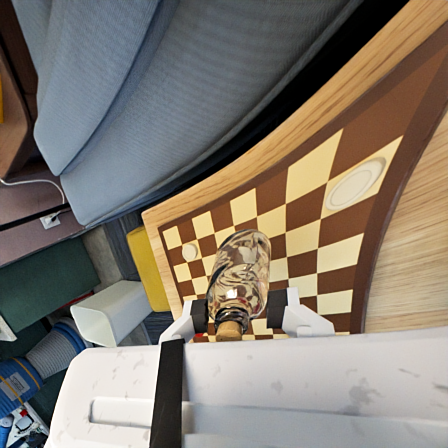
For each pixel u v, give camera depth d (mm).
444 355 97
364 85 311
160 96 501
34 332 3239
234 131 465
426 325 370
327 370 104
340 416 96
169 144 520
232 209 392
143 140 547
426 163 313
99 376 147
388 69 306
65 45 533
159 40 480
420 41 299
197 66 461
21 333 3134
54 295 1888
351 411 94
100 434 124
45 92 617
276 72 426
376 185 317
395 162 309
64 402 145
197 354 130
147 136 538
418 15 298
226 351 125
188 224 448
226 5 433
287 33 411
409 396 92
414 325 373
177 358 130
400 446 88
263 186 357
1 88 956
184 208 448
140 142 552
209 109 466
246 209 381
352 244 342
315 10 401
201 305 163
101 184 667
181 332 161
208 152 496
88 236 1912
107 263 1957
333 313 393
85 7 494
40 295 1819
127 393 133
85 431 128
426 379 94
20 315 1746
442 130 306
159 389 118
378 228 329
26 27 817
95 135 597
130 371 140
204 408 115
